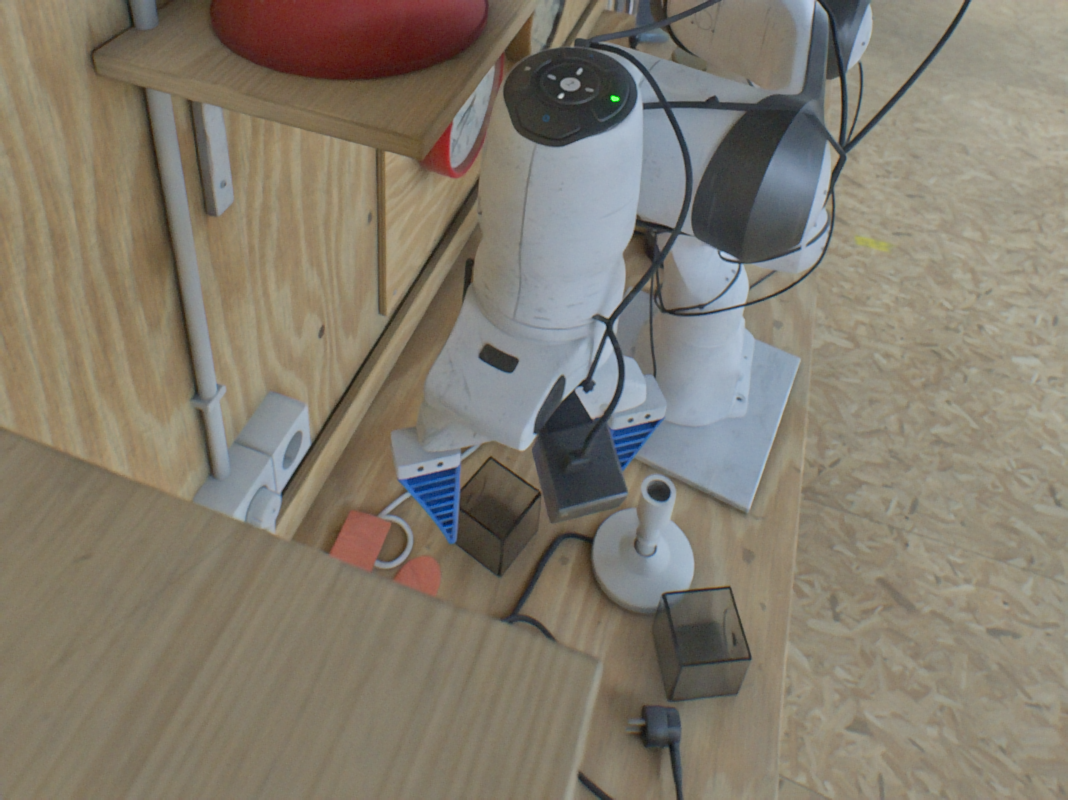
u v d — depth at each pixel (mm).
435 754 240
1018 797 1695
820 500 2151
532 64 467
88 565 274
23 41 541
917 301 2751
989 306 2756
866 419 2363
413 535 1094
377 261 1204
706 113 505
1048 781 1722
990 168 3384
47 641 256
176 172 691
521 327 488
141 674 251
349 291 1133
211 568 276
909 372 2510
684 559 1078
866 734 1734
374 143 555
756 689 975
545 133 435
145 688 248
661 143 505
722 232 500
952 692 1811
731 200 489
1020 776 1719
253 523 884
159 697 246
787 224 491
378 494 1136
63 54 575
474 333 496
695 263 1143
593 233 454
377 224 1173
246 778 233
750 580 1078
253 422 943
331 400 1159
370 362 1235
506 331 493
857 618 1917
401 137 545
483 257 502
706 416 1244
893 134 3528
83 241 633
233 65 594
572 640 1004
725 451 1216
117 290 683
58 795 231
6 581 269
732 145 492
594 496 485
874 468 2238
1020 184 3312
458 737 243
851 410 2384
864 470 2231
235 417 914
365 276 1174
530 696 253
